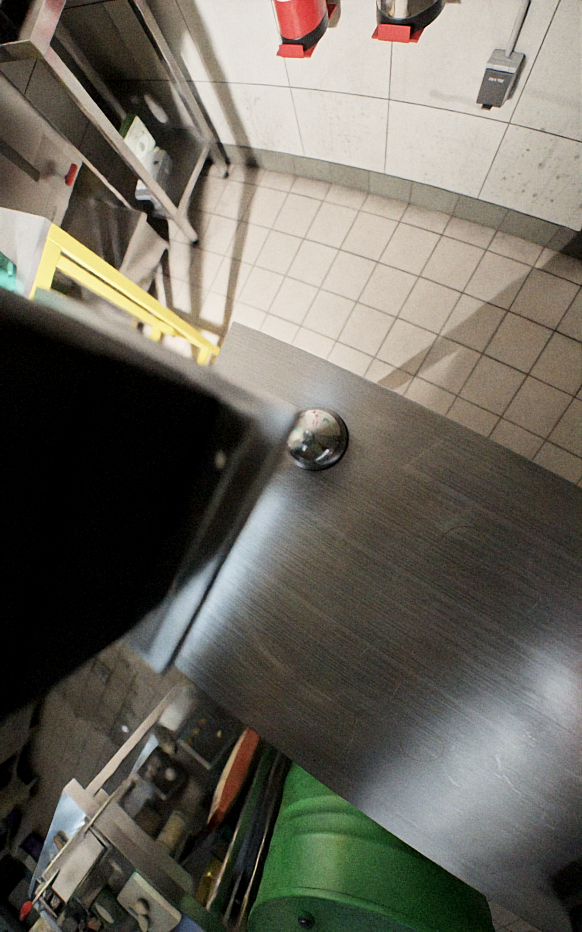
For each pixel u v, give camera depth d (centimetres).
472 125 67.7
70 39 84.2
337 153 96.1
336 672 36.3
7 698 9.1
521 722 29.3
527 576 28.1
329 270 115.0
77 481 7.4
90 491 8.0
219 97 93.2
